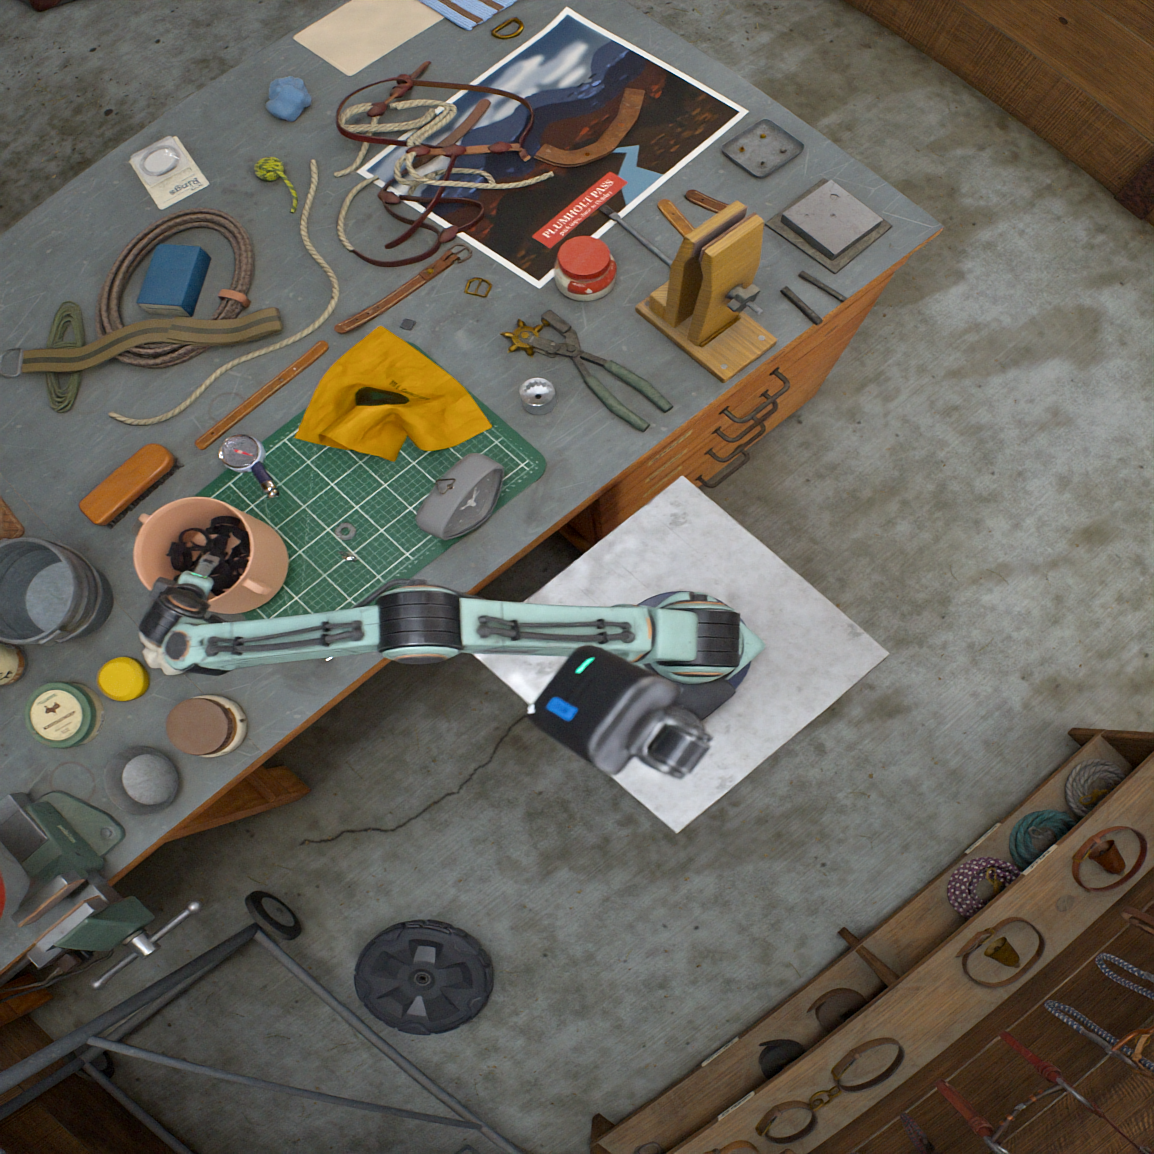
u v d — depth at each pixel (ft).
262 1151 6.702
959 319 7.711
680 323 4.343
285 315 4.411
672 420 4.344
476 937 6.990
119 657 4.096
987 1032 5.277
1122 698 7.270
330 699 4.157
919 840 7.110
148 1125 6.253
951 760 7.199
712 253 3.417
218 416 4.338
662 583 4.214
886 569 7.406
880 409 7.591
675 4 8.167
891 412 7.588
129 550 4.246
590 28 4.628
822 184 4.504
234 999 6.894
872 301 5.289
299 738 7.195
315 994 6.451
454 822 7.114
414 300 4.422
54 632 3.755
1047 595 7.385
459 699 7.247
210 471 4.300
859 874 7.073
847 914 7.028
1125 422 7.596
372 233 4.474
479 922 7.007
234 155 4.542
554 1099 6.806
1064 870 5.585
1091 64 6.782
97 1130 6.202
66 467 4.301
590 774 7.173
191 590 3.167
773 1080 5.410
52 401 4.300
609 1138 6.244
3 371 4.372
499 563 4.246
